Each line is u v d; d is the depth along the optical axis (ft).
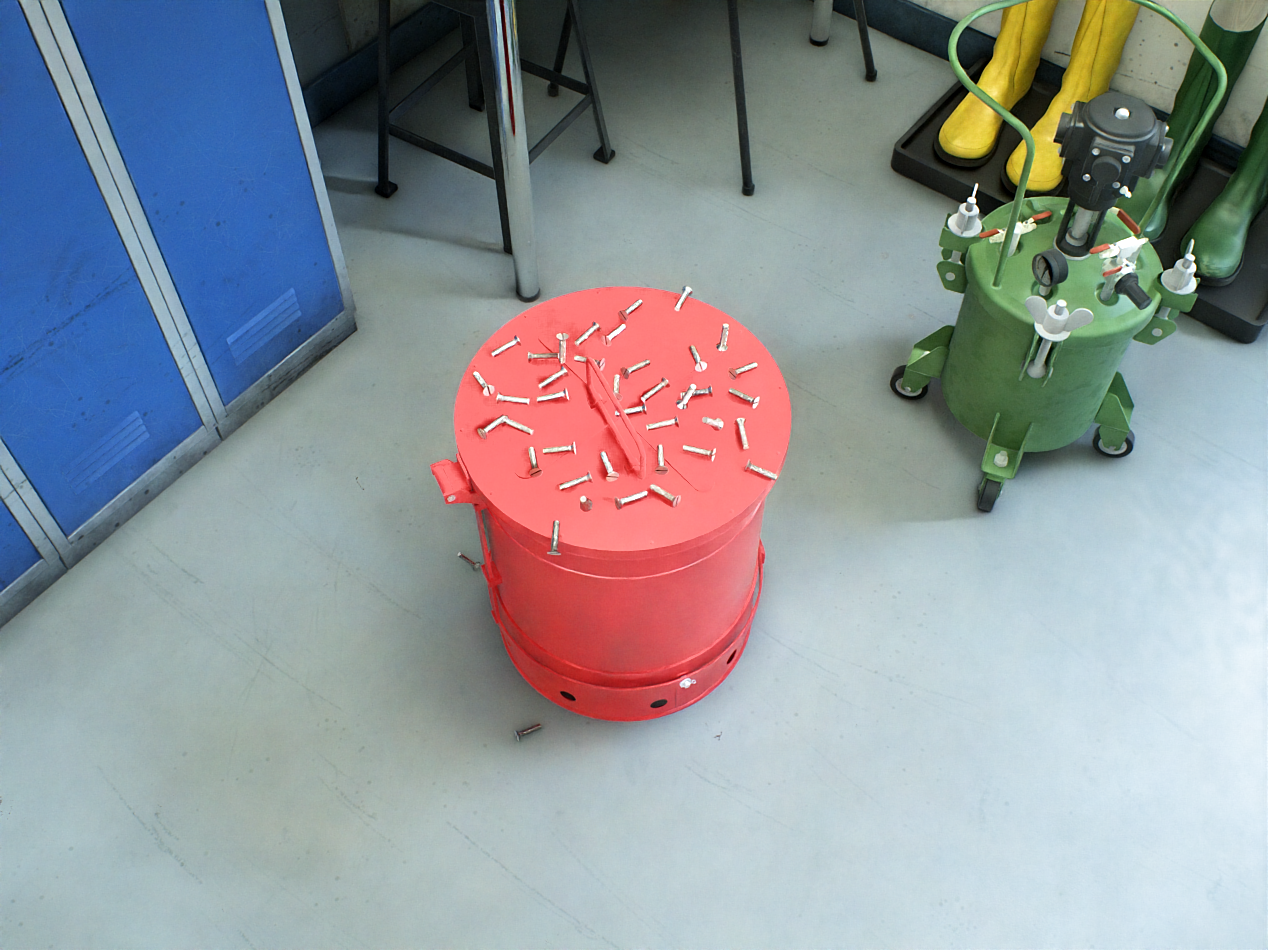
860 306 7.057
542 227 7.407
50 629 5.840
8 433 5.246
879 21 8.494
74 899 5.111
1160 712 5.631
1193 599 5.972
